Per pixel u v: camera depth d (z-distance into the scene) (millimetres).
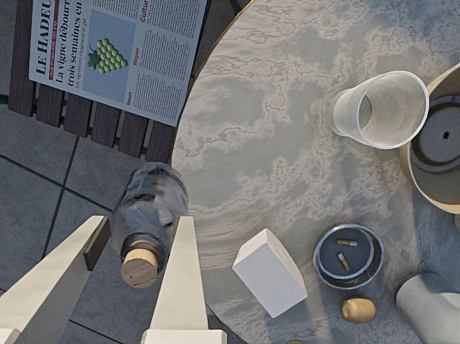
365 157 502
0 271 1444
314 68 465
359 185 517
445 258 549
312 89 474
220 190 534
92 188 1286
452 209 424
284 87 476
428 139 473
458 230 532
